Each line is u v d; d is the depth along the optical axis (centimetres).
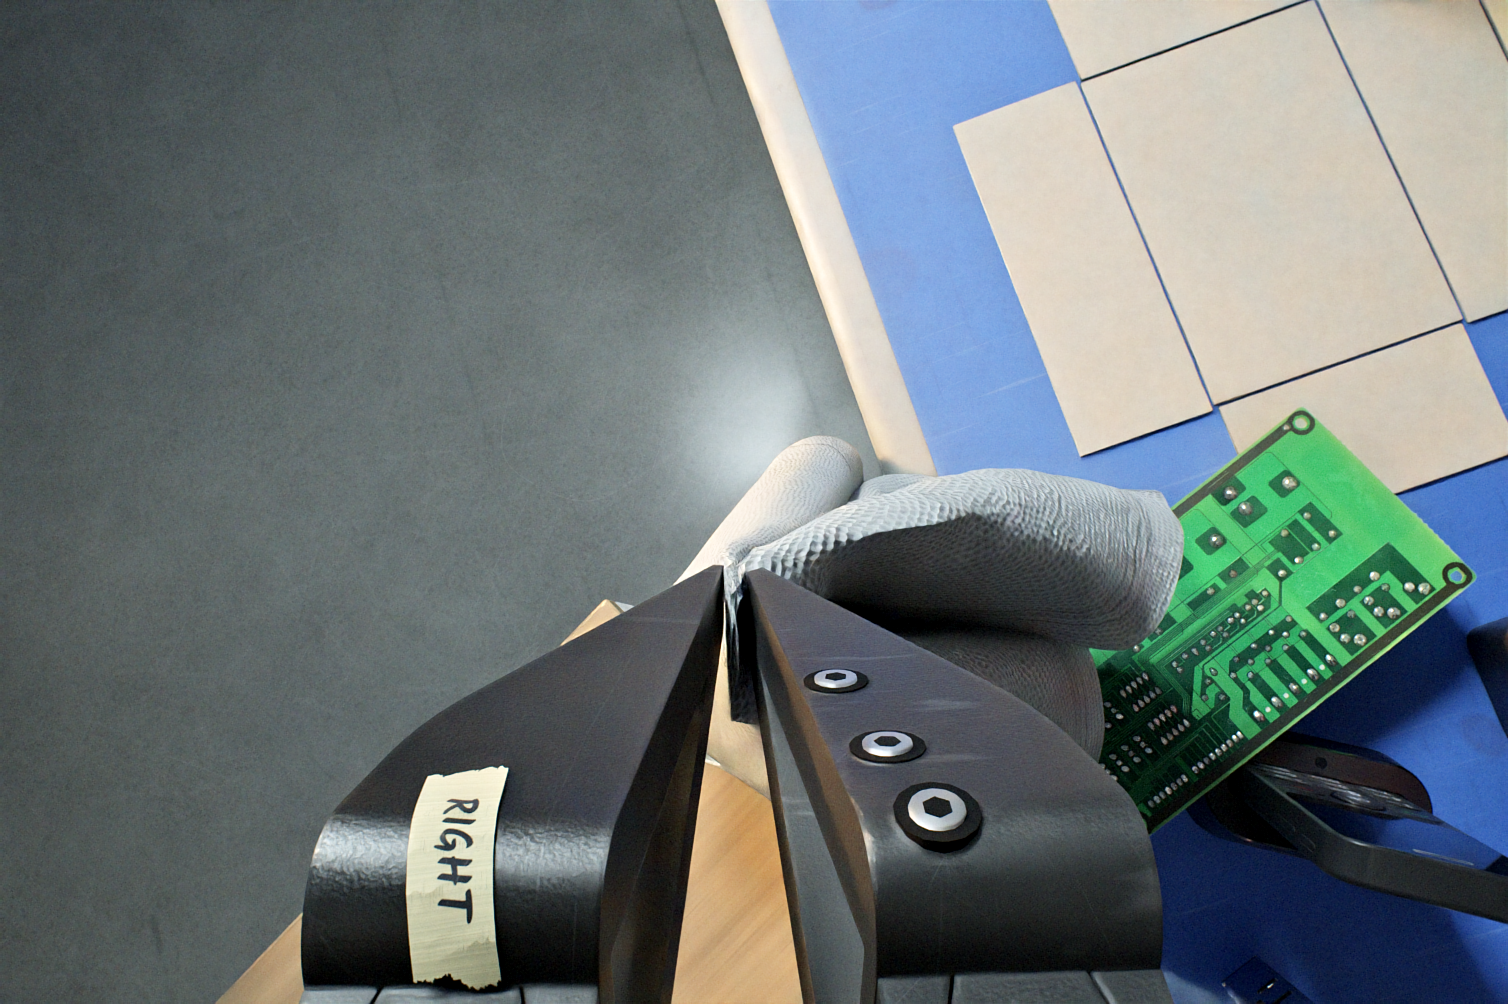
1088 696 26.3
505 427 141.9
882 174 45.1
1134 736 38.0
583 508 139.0
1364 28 43.2
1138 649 38.6
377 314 146.5
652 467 138.6
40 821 142.7
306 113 152.2
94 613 145.9
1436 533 40.4
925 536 17.1
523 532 139.6
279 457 145.4
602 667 10.2
